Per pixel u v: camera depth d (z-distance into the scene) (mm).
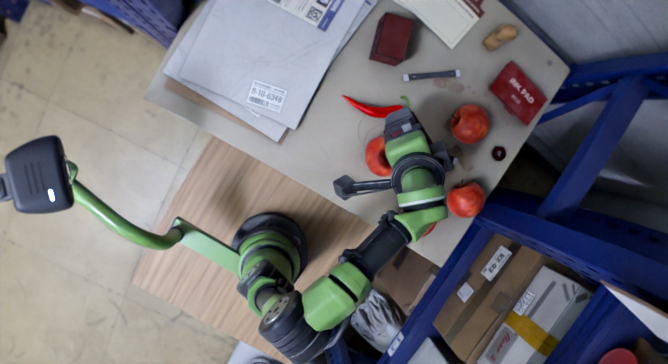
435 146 503
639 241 597
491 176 769
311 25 579
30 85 1115
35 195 367
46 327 1513
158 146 1337
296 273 792
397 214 435
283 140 668
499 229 765
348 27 592
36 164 356
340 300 413
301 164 692
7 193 369
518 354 821
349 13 581
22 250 1360
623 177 1201
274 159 678
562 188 624
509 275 938
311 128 668
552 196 639
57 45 1083
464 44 649
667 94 502
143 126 1294
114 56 1160
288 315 410
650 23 517
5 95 1100
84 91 1185
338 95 652
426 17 613
